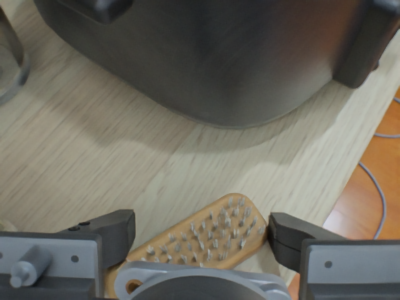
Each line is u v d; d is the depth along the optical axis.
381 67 0.266
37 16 0.314
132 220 0.192
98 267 0.130
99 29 0.193
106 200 0.226
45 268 0.121
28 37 0.302
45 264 0.120
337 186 0.222
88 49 0.226
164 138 0.246
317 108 0.251
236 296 0.089
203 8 0.135
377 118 0.244
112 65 0.220
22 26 0.309
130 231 0.187
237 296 0.090
